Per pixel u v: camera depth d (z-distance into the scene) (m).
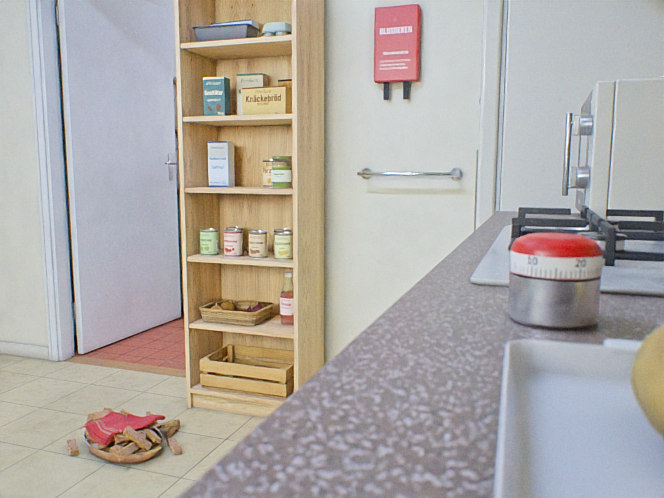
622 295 0.516
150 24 3.627
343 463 0.219
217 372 2.485
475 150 2.317
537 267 0.402
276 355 2.656
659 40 1.446
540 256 0.400
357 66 2.429
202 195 2.545
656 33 1.446
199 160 2.510
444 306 0.472
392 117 2.408
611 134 1.060
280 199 2.583
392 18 2.318
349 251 2.542
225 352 2.697
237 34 2.318
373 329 0.403
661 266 0.636
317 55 2.381
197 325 2.479
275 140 2.555
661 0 1.434
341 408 0.269
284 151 2.548
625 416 0.255
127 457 2.034
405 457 0.223
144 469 2.017
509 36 1.557
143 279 3.688
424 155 2.385
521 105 1.568
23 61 2.987
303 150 2.288
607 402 0.271
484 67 1.588
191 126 2.441
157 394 2.690
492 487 0.203
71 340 3.223
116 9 3.351
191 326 2.489
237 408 2.482
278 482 0.205
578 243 0.399
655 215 0.914
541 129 1.560
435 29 2.309
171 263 3.945
